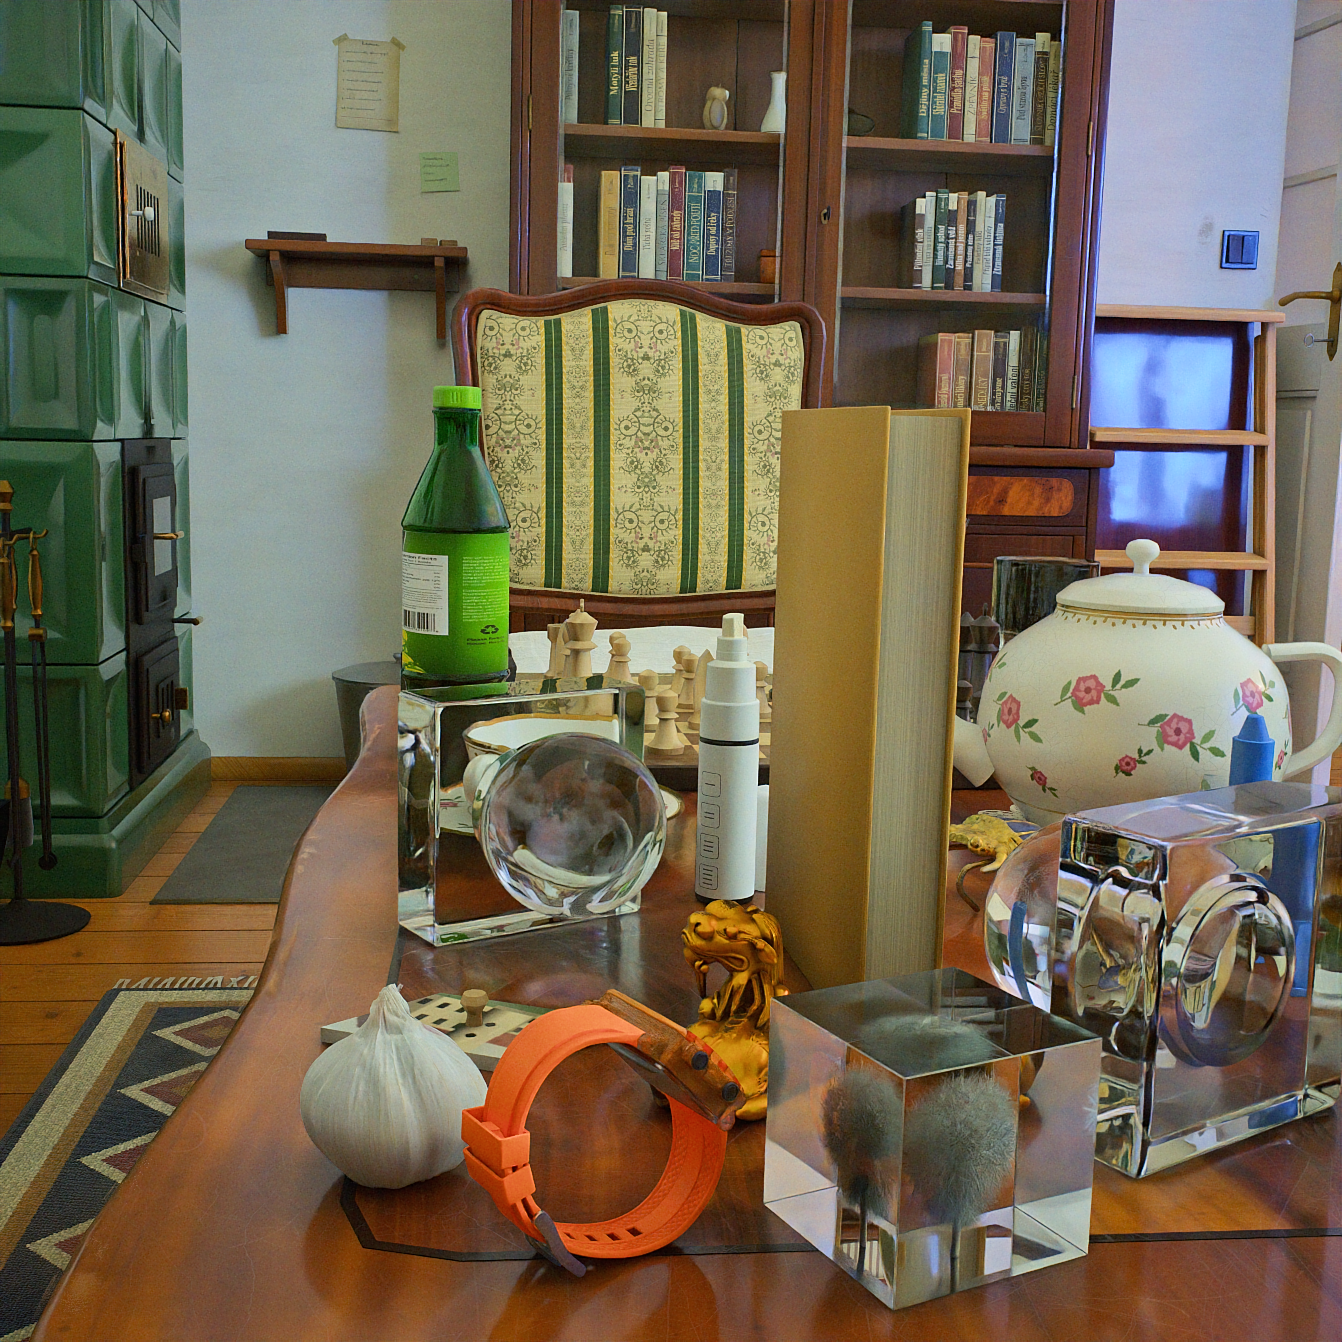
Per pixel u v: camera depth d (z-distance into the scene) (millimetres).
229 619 3305
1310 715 3390
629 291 1952
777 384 1970
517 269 2953
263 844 2818
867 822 537
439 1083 430
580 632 1069
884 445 518
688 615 1962
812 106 2958
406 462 3295
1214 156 3375
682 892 732
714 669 700
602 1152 466
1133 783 768
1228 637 798
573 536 1918
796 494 636
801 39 2945
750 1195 442
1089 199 3044
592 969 624
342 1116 423
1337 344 3313
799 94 2959
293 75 3160
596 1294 390
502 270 3258
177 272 3055
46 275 2373
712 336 1956
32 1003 2033
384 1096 424
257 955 2238
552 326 1928
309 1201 433
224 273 3202
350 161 3196
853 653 552
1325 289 3384
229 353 3226
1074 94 3012
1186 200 3382
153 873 2628
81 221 2363
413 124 3198
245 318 3219
